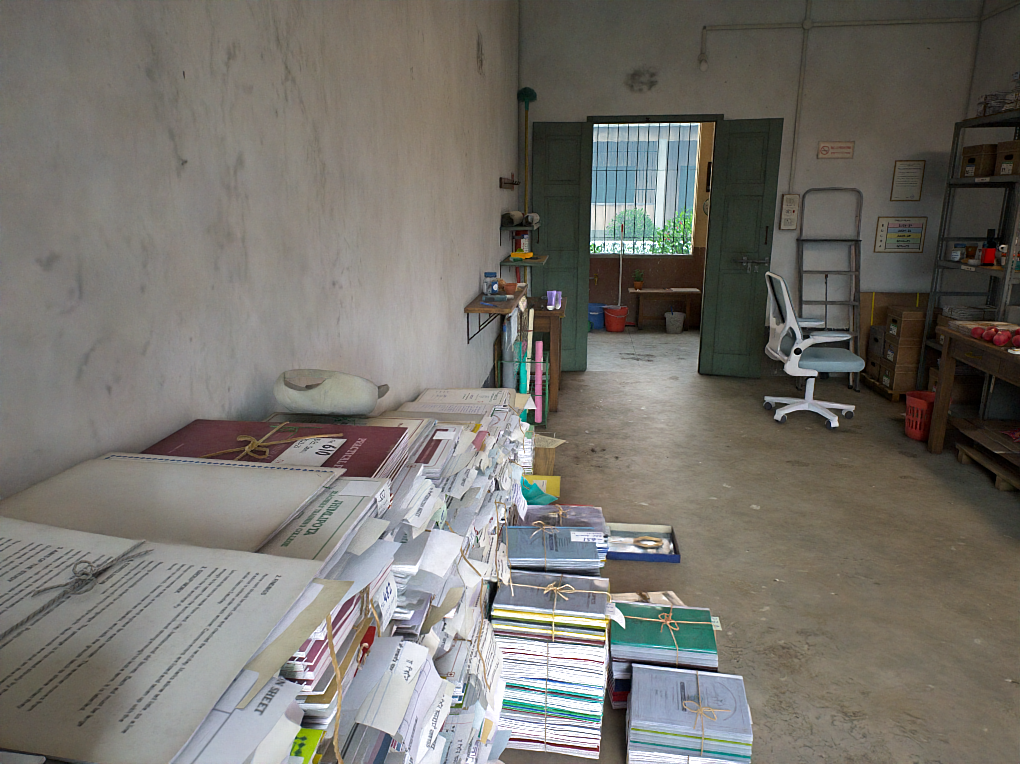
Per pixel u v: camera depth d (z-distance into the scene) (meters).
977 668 2.368
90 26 0.851
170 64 1.013
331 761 0.636
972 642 2.505
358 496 0.746
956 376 4.875
